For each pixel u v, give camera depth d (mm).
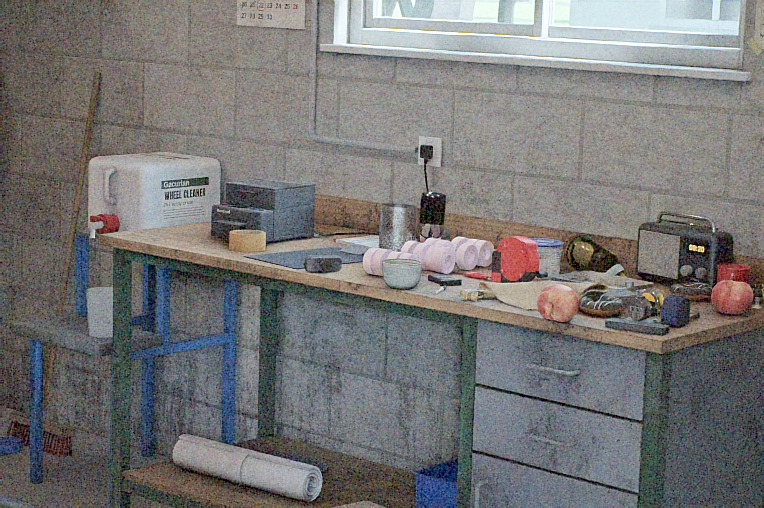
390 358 5191
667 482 3867
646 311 3882
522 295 4118
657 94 4479
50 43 6124
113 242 4900
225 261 4598
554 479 3989
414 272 4201
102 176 5438
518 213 4815
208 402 5754
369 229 5164
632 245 4547
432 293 4181
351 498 4861
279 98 5394
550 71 4695
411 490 4956
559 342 3941
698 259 4274
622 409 3844
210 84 5596
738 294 3988
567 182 4695
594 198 4640
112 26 5891
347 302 4378
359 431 5306
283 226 4903
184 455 5032
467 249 4511
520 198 4806
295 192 4927
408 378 5151
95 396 6153
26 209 6314
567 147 4684
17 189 6338
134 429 6027
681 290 4171
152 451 5927
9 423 6295
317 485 4824
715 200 4396
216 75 5573
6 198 6388
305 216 4976
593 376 3887
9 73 6300
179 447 5051
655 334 3770
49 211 6225
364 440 5296
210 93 5600
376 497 4878
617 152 4578
